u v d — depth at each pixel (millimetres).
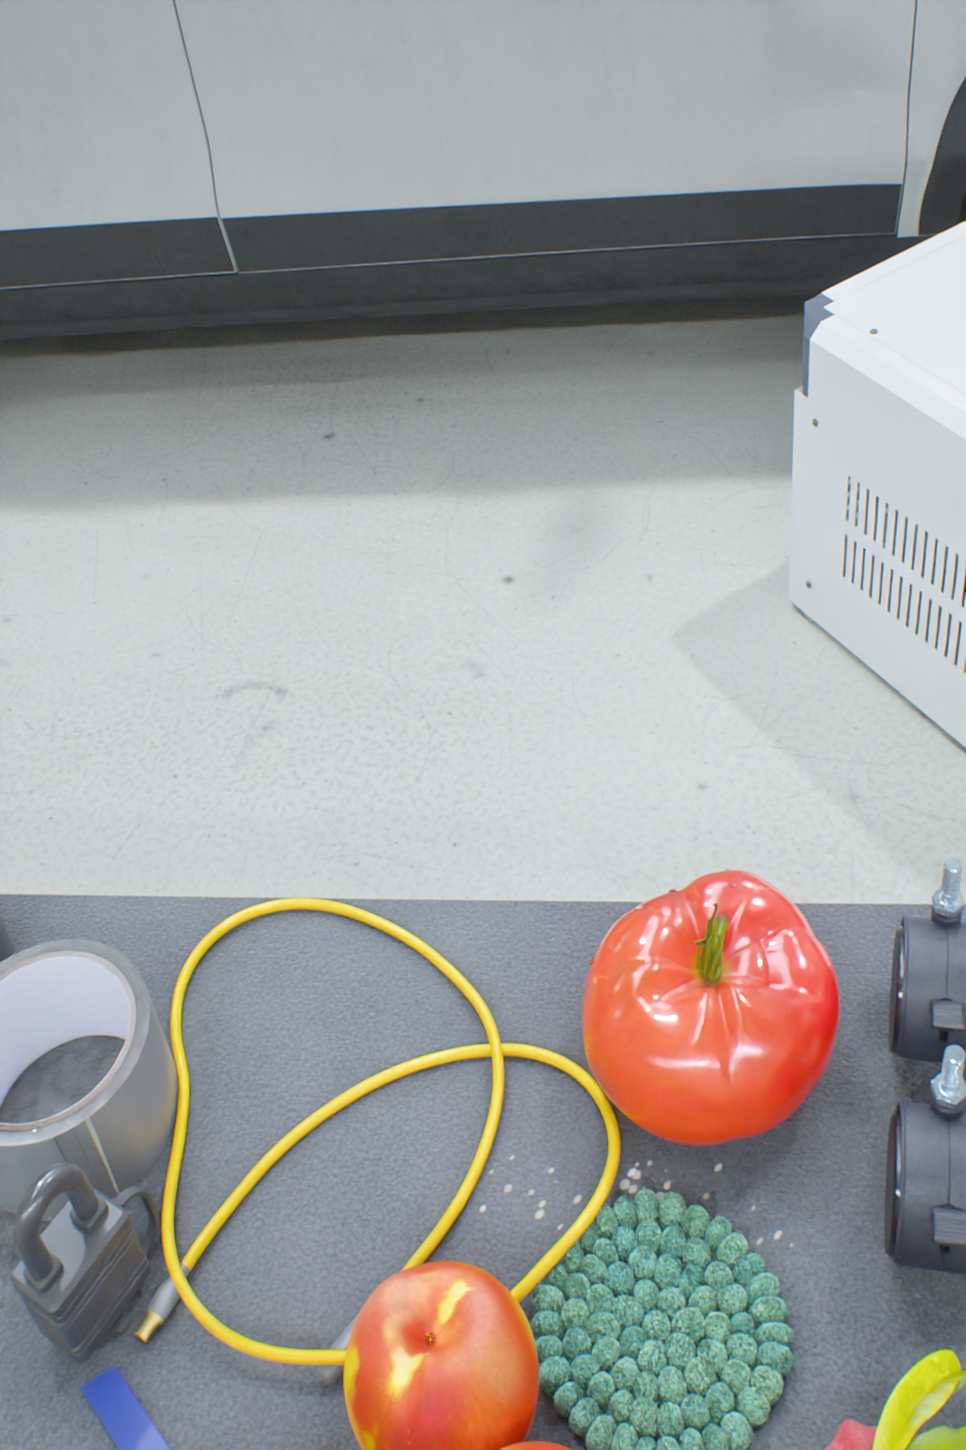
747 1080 587
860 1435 510
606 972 625
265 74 2087
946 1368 514
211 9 2029
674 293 2299
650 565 2150
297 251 2257
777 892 640
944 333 1721
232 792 1932
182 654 2142
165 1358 592
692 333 2583
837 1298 575
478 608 2131
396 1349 511
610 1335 568
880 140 2036
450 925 729
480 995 698
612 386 2495
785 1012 597
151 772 1977
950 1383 507
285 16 2025
